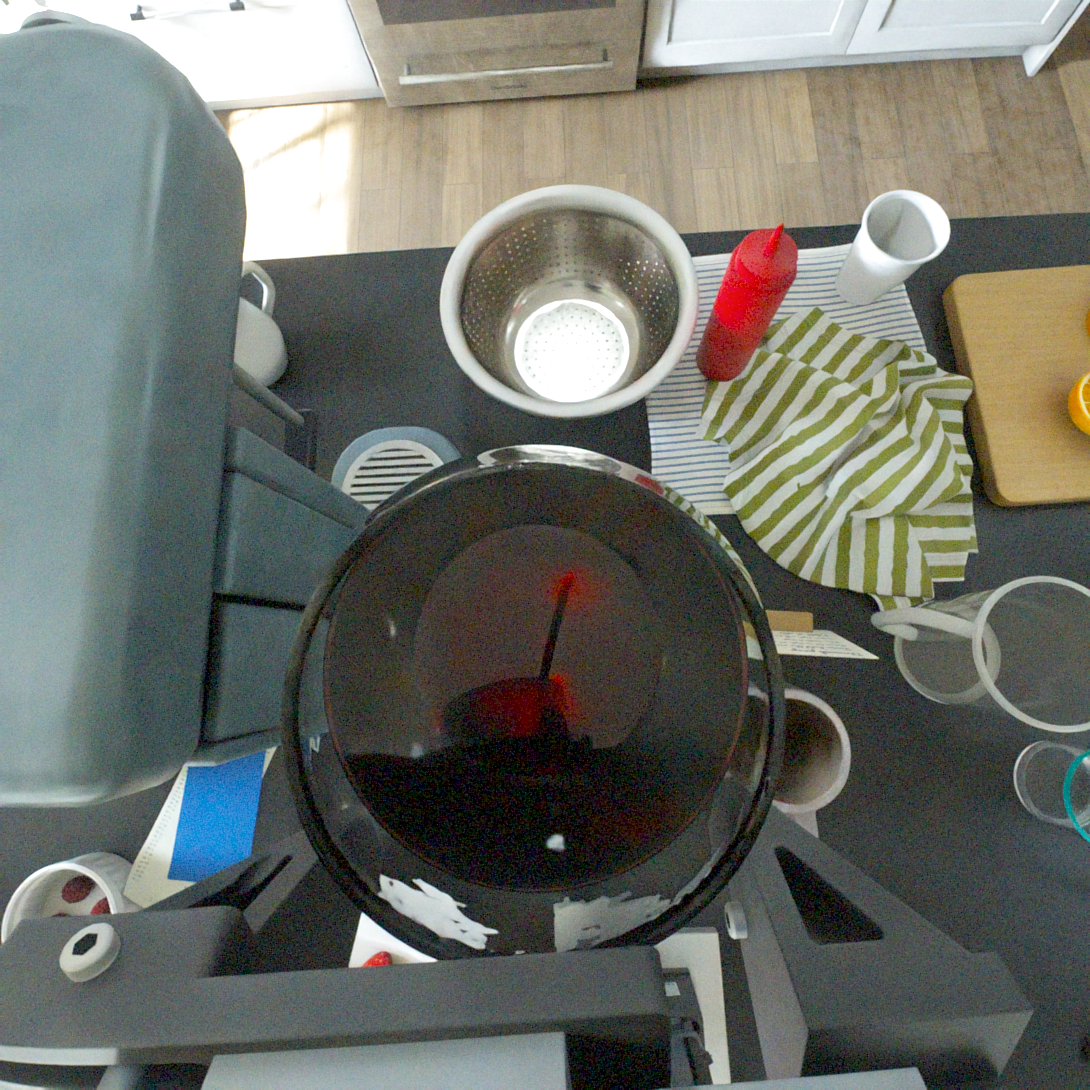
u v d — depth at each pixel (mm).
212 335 200
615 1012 65
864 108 1765
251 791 573
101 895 555
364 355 663
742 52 1672
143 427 171
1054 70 1760
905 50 1675
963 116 1742
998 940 515
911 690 561
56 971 74
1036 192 1678
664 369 526
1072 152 1699
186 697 180
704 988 507
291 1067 65
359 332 669
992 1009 82
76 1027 68
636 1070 70
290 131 1858
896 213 584
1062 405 587
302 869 101
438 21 1536
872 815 541
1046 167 1693
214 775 577
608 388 639
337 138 1842
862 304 641
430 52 1616
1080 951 509
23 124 192
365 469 607
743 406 624
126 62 195
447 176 1792
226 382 208
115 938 76
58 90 194
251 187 1822
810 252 659
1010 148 1712
